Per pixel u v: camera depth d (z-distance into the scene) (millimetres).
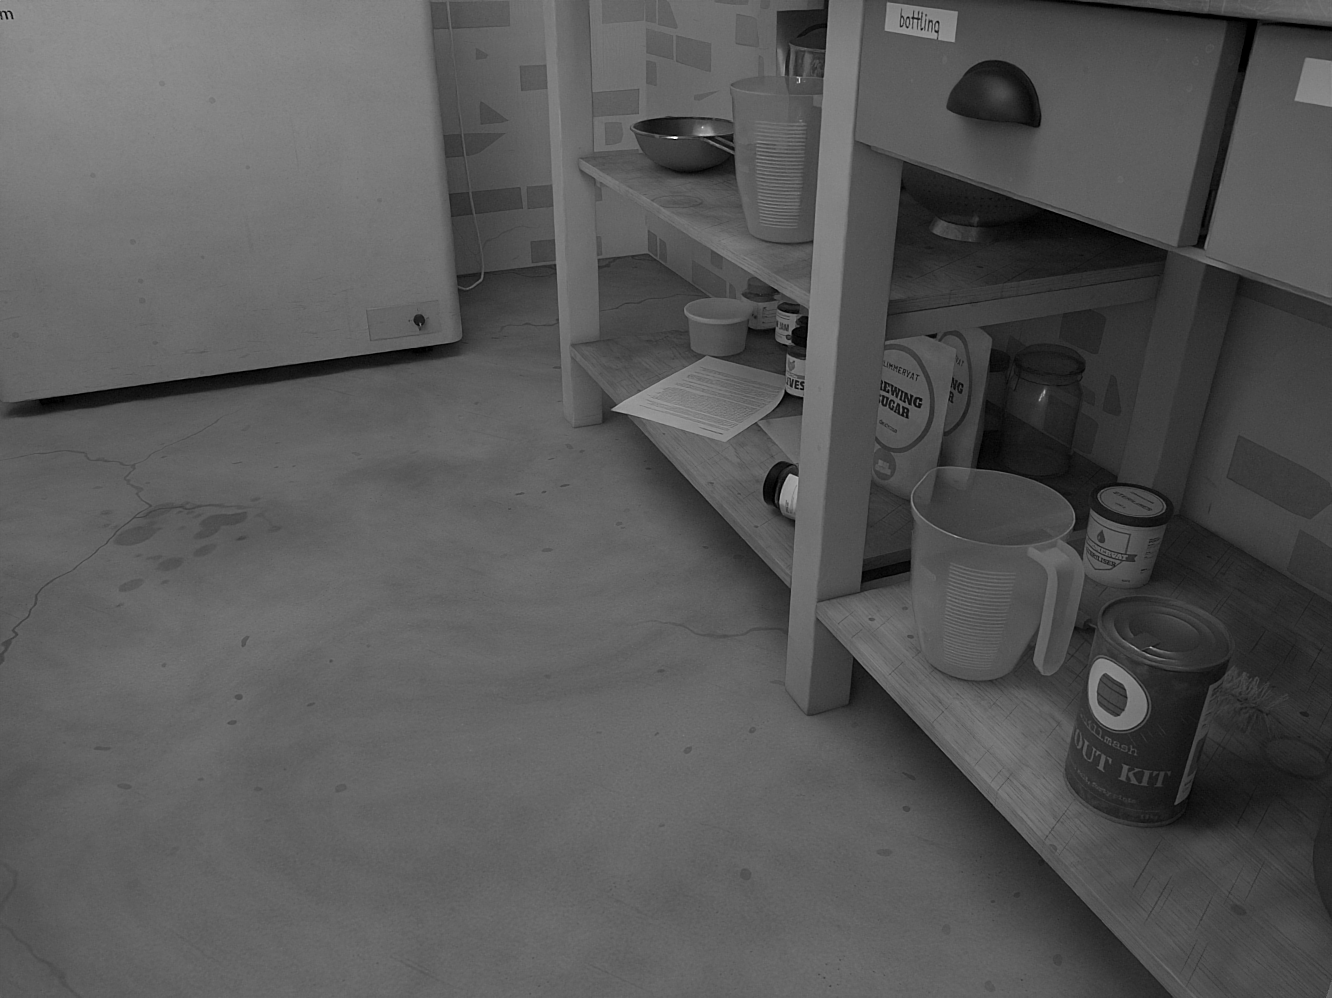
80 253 2018
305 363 2378
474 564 1654
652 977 1017
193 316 2143
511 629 1505
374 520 1772
